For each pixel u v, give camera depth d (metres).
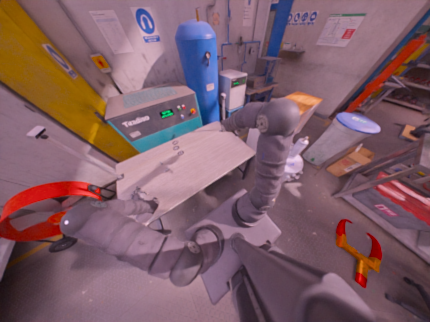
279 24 1.693
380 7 1.403
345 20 1.706
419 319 0.791
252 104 0.296
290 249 1.131
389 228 1.104
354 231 1.205
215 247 0.420
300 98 1.760
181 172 0.970
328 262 1.053
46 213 0.977
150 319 0.861
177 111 1.196
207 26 1.012
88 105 0.959
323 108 2.579
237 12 1.387
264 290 0.101
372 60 1.697
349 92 2.110
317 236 1.192
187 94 1.141
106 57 1.030
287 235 1.209
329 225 1.253
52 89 0.778
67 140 1.011
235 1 1.297
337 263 1.045
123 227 0.287
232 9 1.337
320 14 1.889
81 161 1.199
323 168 1.755
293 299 0.065
